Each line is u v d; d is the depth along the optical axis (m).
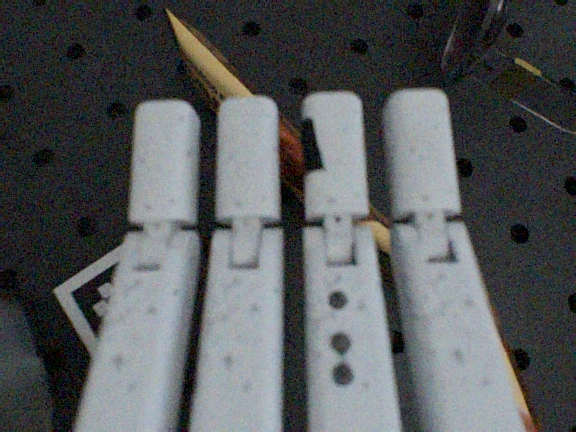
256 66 0.226
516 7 0.246
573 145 0.225
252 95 0.157
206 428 0.056
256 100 0.080
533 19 0.245
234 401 0.058
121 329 0.065
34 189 0.203
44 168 0.206
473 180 0.217
